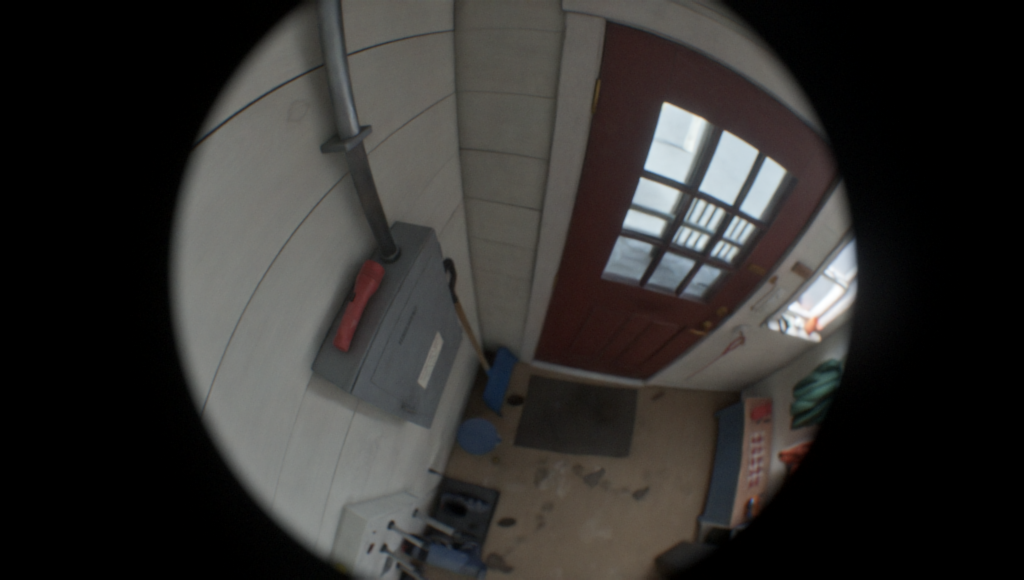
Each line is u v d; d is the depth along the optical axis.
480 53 0.521
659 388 1.849
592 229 0.912
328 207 0.348
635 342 1.434
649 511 1.198
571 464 1.524
